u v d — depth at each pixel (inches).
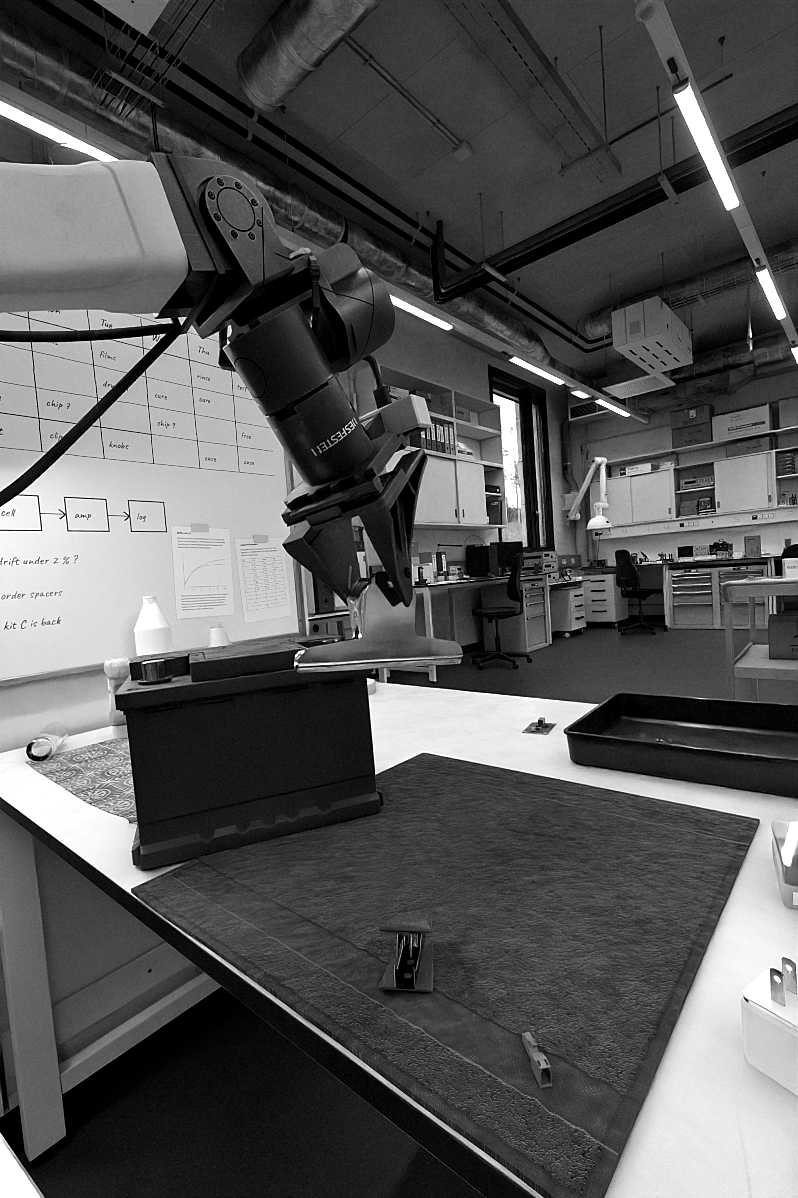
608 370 264.83
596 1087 10.85
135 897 19.17
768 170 161.46
